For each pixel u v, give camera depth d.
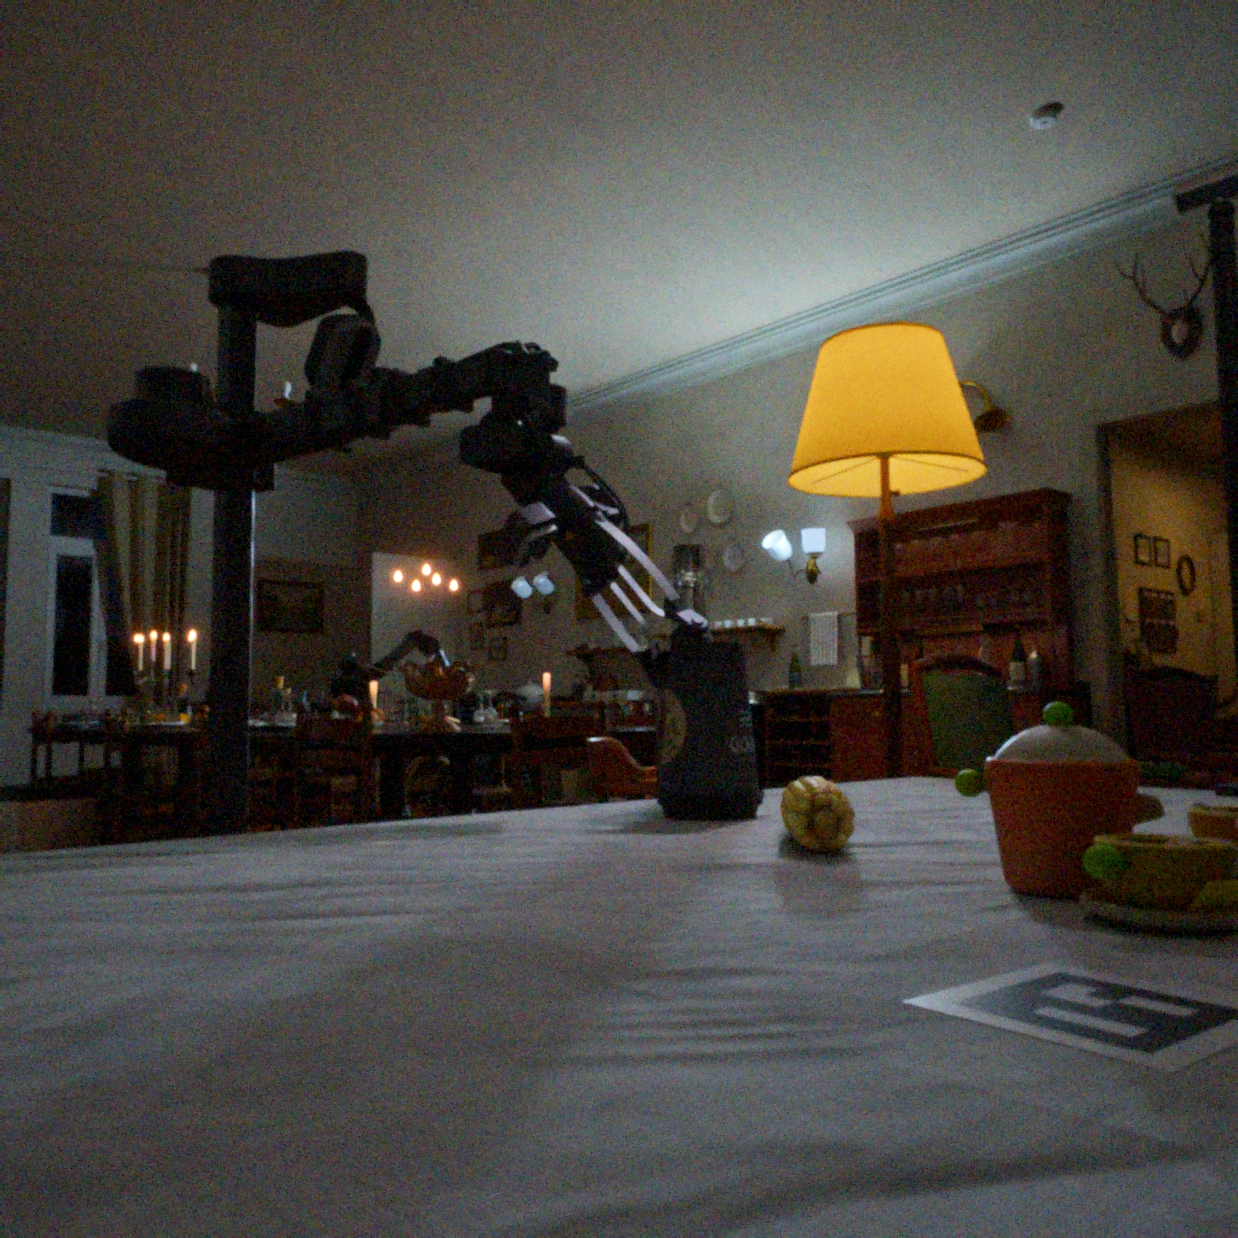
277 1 3.760
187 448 1.158
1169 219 5.198
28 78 4.199
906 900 0.519
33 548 9.420
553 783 8.164
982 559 5.640
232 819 1.286
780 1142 0.230
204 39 3.967
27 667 9.321
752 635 7.150
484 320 6.837
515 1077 0.273
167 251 5.777
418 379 1.038
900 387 2.152
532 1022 0.321
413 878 0.603
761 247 5.797
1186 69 4.212
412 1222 0.196
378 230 5.549
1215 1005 0.331
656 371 7.815
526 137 4.665
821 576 6.734
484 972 0.383
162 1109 0.253
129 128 4.564
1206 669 7.829
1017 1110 0.247
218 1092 0.264
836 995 0.348
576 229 5.559
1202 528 7.976
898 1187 0.208
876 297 6.392
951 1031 0.308
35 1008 0.342
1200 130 4.659
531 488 1.042
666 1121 0.243
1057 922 0.463
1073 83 4.299
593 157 4.838
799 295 6.473
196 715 6.179
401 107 4.425
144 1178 0.215
